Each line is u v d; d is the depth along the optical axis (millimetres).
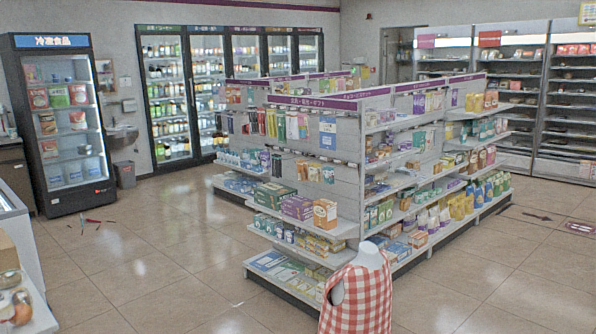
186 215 4448
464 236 3753
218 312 2768
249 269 3063
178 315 2750
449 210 3740
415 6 6821
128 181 5391
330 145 2333
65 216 4529
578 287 2920
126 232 4069
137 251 3667
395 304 2793
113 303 2907
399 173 3491
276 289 2907
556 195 4685
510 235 3744
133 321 2703
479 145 3901
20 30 4518
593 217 4069
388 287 2128
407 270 3173
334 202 2496
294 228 2958
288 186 2966
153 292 3026
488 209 4151
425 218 3449
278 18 6963
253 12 6593
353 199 2581
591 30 4570
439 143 4001
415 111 3241
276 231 2867
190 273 3271
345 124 2499
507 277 3073
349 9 7796
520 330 2502
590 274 3078
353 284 2001
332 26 7902
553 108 5416
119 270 3352
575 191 4791
